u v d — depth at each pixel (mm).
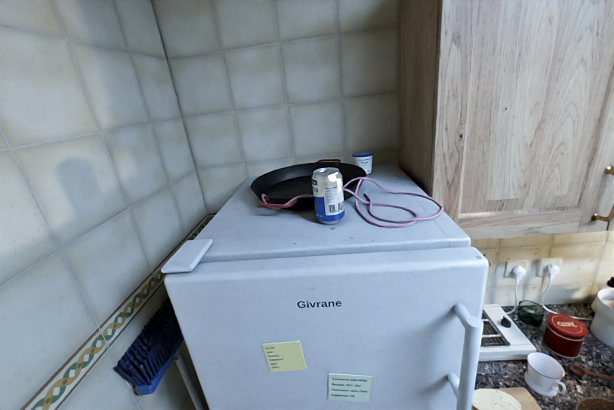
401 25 851
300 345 512
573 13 557
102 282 618
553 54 585
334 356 518
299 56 919
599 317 1005
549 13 560
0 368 423
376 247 501
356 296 465
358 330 491
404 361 510
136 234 736
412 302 461
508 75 605
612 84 598
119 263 670
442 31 583
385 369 521
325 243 521
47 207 513
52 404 492
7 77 466
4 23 468
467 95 624
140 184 767
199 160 1075
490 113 635
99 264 614
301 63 927
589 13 555
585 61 585
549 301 1193
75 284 554
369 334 493
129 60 766
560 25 566
